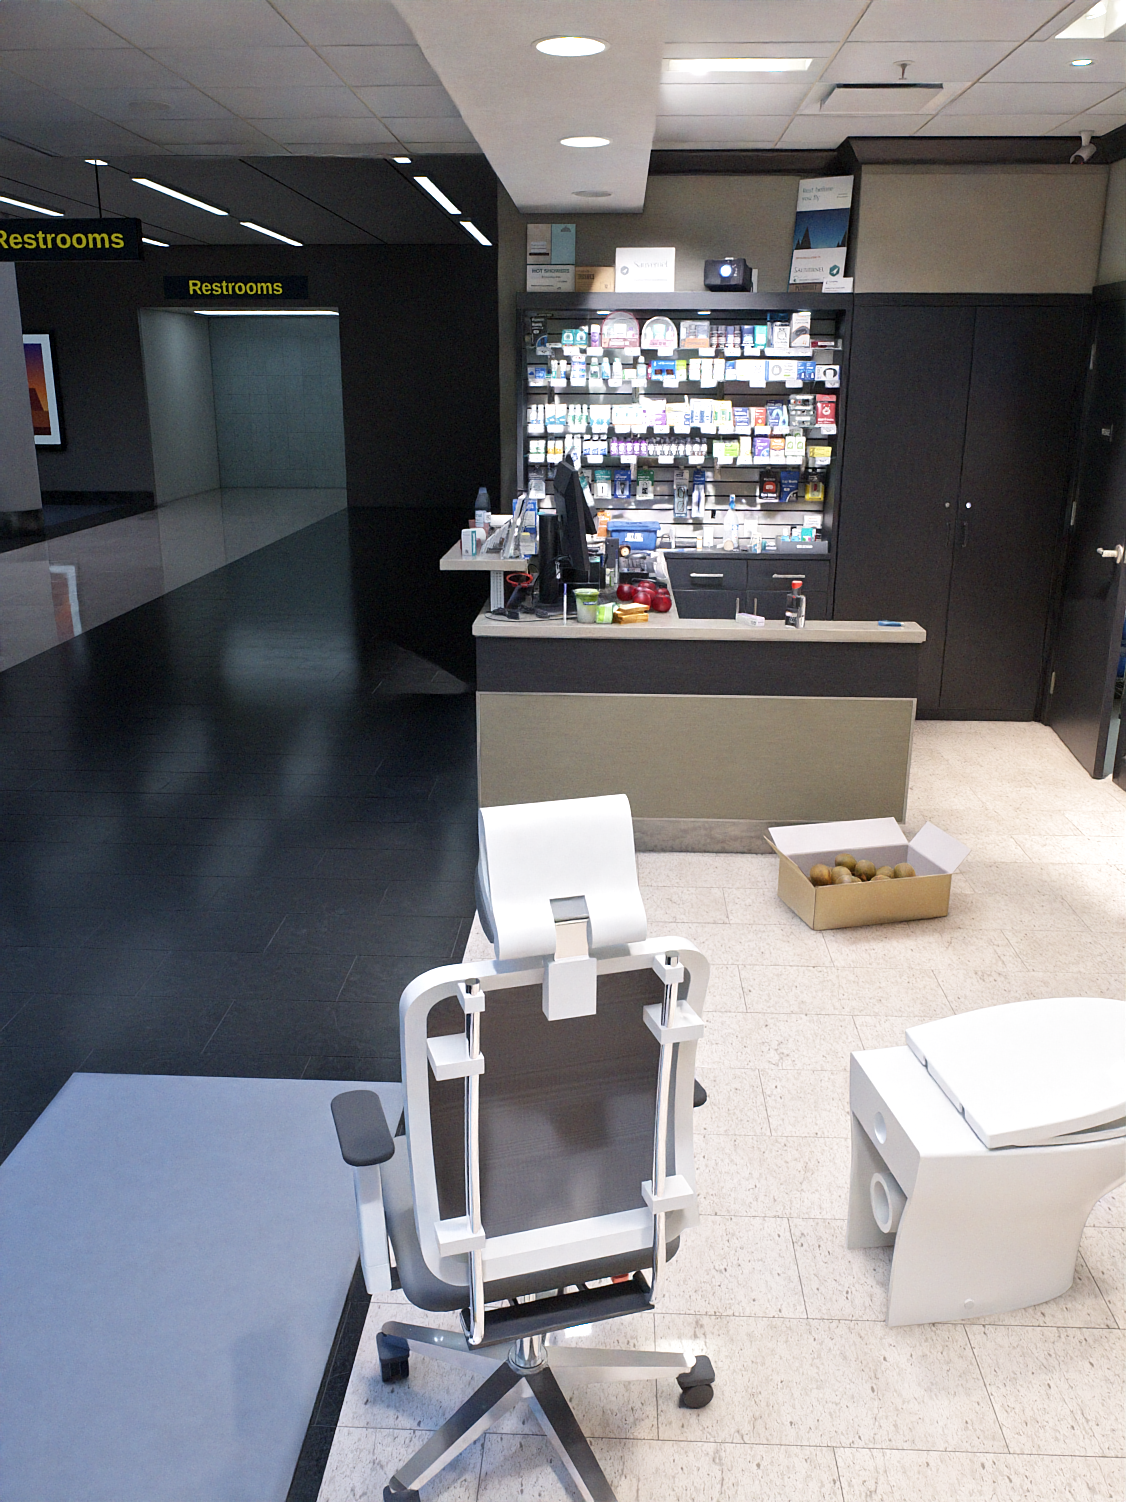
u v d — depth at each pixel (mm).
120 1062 3301
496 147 4494
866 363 6118
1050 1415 2182
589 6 2776
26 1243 2596
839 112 5254
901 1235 2310
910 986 3732
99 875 4537
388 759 5927
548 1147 1849
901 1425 2162
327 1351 2309
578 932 1646
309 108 5188
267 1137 2967
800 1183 2816
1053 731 6438
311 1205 2719
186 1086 3172
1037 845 4863
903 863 4283
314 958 3897
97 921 4155
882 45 4167
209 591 10530
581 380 6504
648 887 4450
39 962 3862
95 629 8938
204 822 5081
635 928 1656
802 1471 2069
